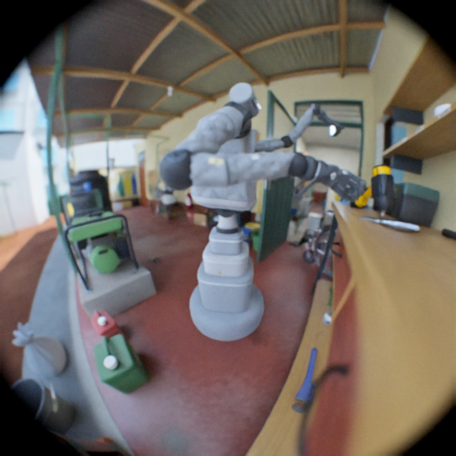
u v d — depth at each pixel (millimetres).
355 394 61
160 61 1033
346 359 113
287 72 1479
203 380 538
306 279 1449
